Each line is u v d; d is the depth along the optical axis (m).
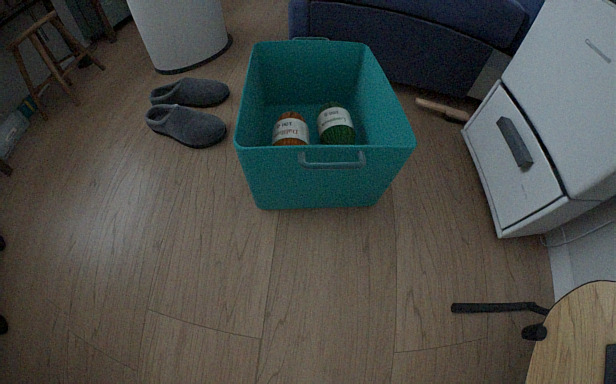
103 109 0.655
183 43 0.621
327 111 0.476
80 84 0.806
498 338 0.294
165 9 0.490
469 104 0.640
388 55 0.521
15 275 0.335
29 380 0.196
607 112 0.101
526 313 0.305
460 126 0.578
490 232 0.413
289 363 0.316
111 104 0.664
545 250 0.372
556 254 0.335
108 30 0.953
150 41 0.589
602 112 0.110
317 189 0.376
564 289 0.277
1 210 0.443
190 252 0.410
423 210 0.447
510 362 0.258
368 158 0.298
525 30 0.302
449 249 0.402
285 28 0.879
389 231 0.427
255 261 0.404
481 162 0.442
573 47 0.129
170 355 0.312
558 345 0.126
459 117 0.549
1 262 0.344
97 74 0.827
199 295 0.371
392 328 0.338
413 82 0.580
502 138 0.362
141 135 0.567
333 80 0.520
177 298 0.366
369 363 0.310
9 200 0.466
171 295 0.368
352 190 0.383
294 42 0.425
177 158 0.520
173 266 0.396
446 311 0.342
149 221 0.440
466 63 0.465
